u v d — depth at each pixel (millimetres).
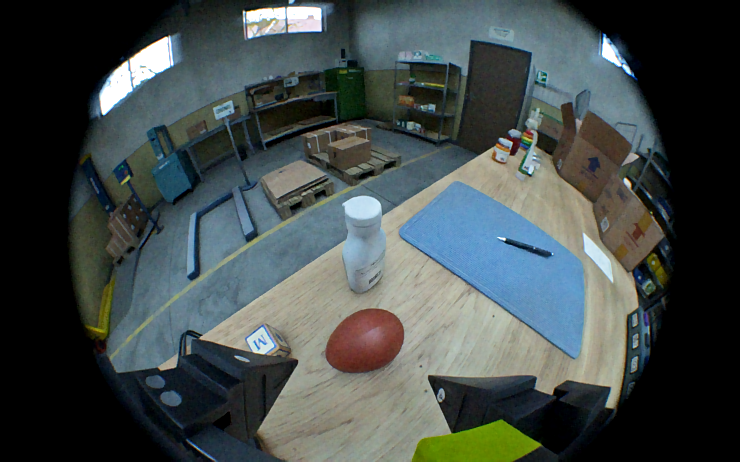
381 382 142
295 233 1455
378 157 2119
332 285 222
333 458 77
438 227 285
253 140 3256
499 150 484
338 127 2370
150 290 871
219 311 925
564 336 131
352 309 201
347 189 1881
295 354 159
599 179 346
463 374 140
